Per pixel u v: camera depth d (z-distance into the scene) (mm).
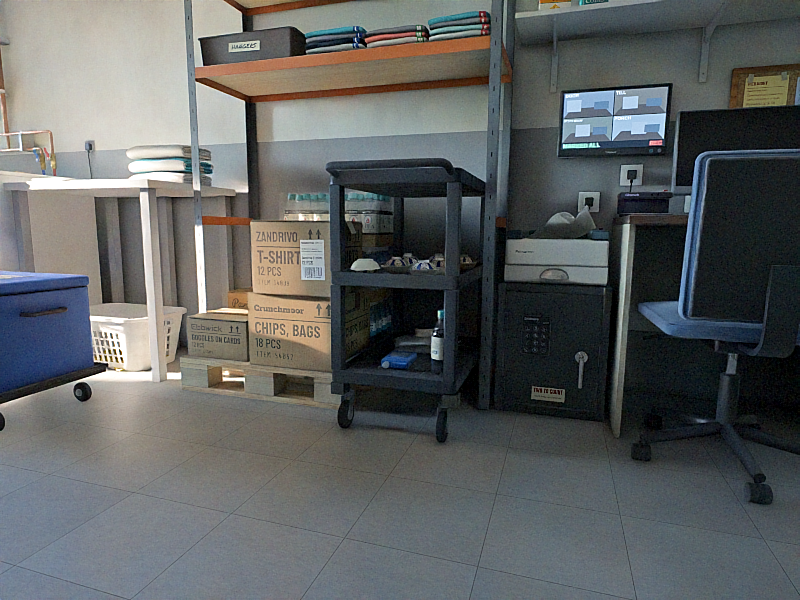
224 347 2098
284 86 2381
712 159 1197
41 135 3047
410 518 1216
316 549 1096
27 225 2418
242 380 2299
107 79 2839
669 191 2047
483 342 1911
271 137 2570
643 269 2086
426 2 2243
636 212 2002
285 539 1130
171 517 1211
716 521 1215
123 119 2843
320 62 1964
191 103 2167
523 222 2242
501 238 2272
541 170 2188
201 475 1417
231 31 2559
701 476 1438
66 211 2719
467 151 2275
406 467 1476
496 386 1940
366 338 2130
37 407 1935
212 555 1073
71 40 2881
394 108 2352
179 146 2353
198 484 1368
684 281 1300
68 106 2953
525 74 2156
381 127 2384
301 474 1428
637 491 1352
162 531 1155
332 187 1632
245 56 2086
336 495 1318
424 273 1665
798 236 1186
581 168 2138
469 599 952
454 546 1110
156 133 2786
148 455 1538
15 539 1121
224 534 1146
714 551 1101
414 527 1180
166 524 1183
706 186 1213
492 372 2041
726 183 1200
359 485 1370
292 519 1208
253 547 1101
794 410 1977
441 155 2314
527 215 2232
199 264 2268
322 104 2460
